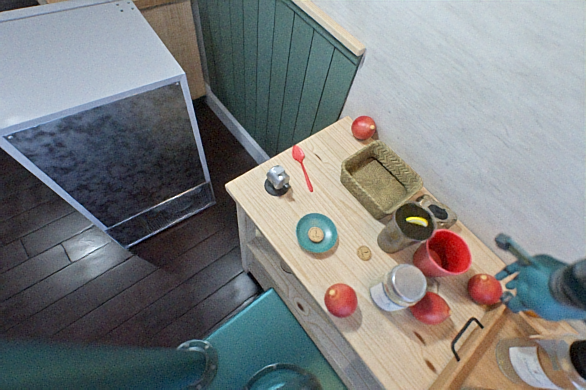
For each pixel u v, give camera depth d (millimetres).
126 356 211
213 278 1401
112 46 843
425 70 665
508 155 621
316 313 969
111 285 1319
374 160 854
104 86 769
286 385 413
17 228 1371
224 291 1381
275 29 985
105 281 1323
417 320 661
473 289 670
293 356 584
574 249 617
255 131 1561
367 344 621
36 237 1366
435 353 633
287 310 624
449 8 563
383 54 727
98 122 797
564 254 638
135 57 836
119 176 999
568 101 498
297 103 1114
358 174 820
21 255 1320
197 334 1280
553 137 542
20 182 1477
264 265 1017
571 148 529
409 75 702
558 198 589
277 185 714
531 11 475
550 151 557
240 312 608
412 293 560
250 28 1095
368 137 857
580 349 499
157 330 1264
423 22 614
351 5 725
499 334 667
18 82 733
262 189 759
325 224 728
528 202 640
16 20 833
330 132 890
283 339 596
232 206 1594
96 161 894
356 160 803
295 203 755
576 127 508
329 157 843
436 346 641
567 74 481
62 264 1328
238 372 557
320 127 1079
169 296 1334
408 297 554
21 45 792
